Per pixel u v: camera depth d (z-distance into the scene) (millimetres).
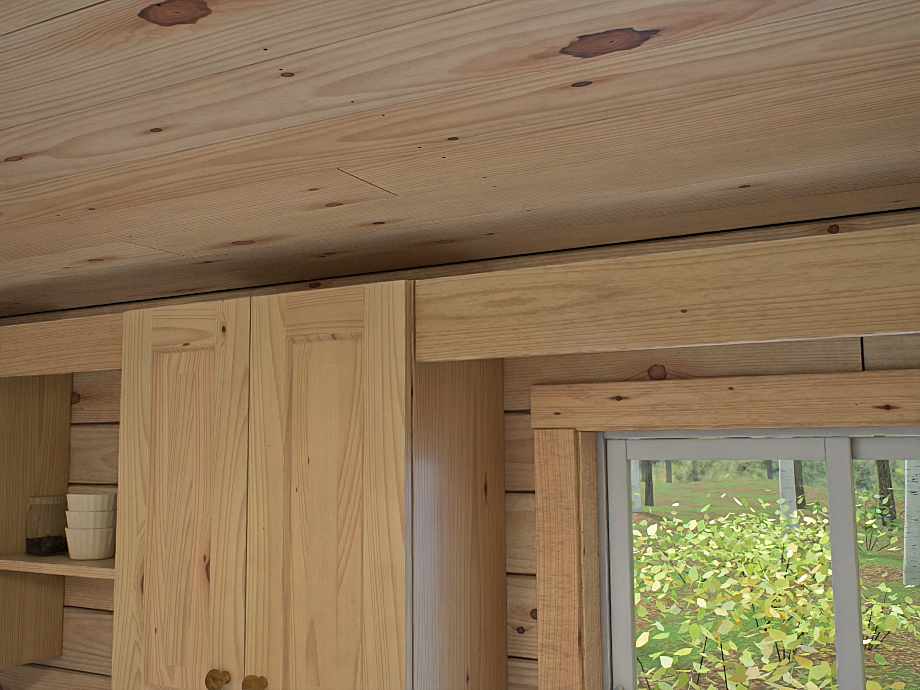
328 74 797
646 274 1135
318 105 869
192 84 816
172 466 1466
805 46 749
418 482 1279
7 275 1702
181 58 762
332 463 1314
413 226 1351
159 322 1509
